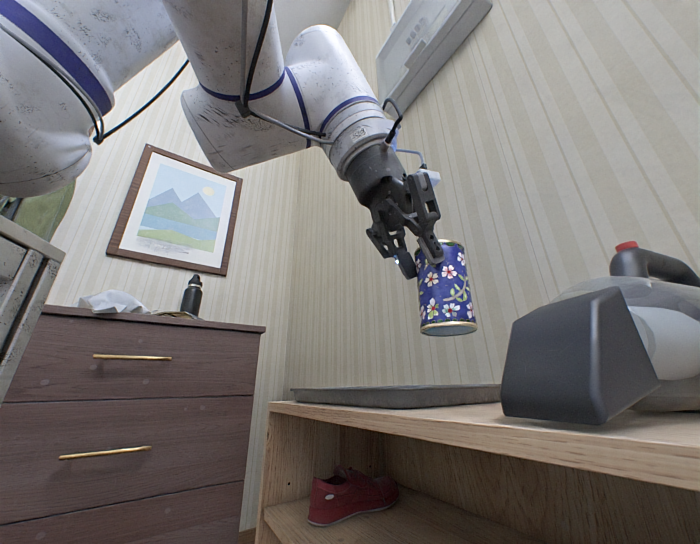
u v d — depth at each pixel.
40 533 0.568
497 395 0.377
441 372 0.556
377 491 0.459
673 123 0.336
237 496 0.771
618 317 0.160
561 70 0.465
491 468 0.421
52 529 0.578
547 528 0.350
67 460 0.620
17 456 0.584
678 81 0.339
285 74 0.319
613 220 0.368
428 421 0.206
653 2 0.375
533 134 0.486
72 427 0.641
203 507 0.723
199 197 1.375
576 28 0.457
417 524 0.398
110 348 0.723
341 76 0.340
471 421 0.183
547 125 0.467
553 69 0.477
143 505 0.664
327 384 0.949
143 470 0.683
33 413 0.615
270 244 1.526
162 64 1.516
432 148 0.712
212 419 0.797
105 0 0.389
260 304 1.382
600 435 0.125
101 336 0.721
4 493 0.560
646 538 0.281
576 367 0.145
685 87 0.333
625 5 0.403
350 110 0.332
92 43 0.386
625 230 0.355
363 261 0.899
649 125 0.355
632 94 0.376
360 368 0.800
